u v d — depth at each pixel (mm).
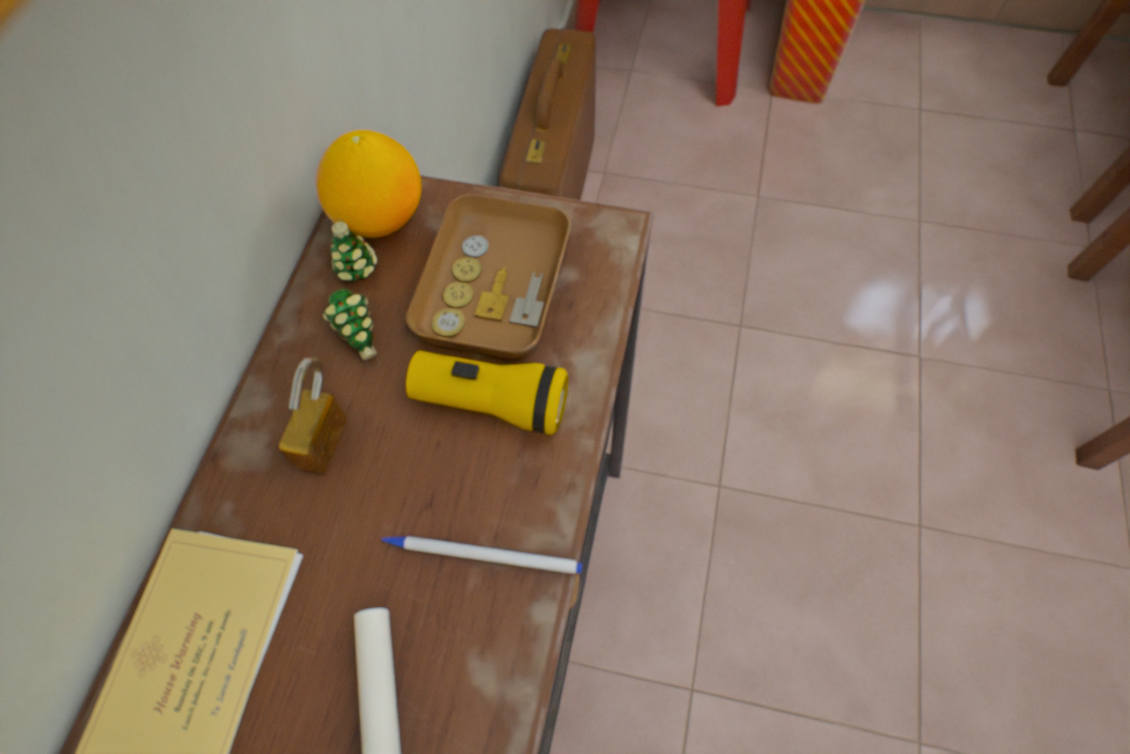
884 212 1481
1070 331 1343
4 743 453
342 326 611
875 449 1243
